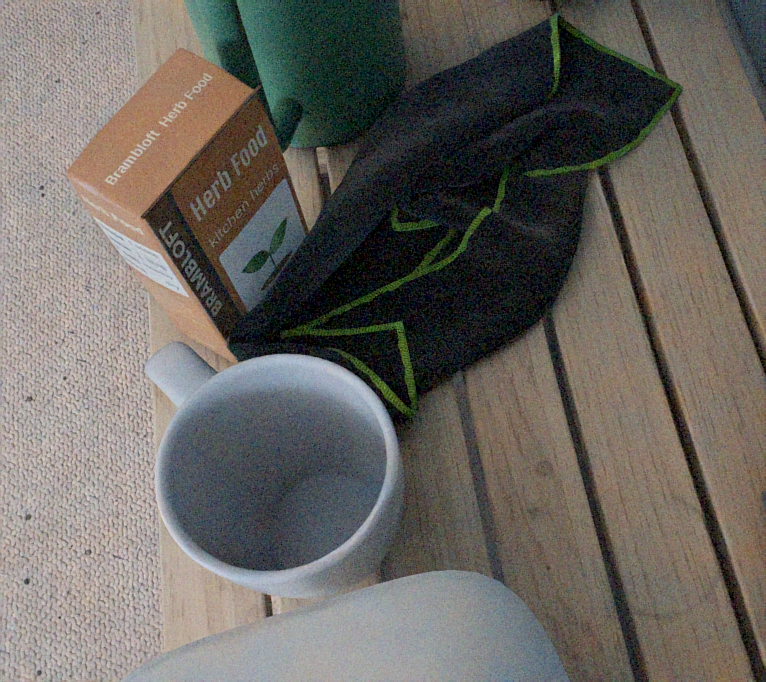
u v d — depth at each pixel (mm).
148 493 508
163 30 468
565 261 393
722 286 402
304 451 343
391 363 379
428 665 142
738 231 414
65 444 521
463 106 416
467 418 526
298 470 352
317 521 350
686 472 365
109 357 544
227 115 286
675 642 337
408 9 473
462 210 392
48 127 618
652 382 382
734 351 388
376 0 375
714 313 396
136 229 281
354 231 371
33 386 536
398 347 382
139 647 473
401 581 164
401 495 280
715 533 364
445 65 457
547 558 351
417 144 389
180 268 303
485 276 396
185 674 148
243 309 360
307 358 275
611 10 472
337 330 383
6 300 561
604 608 343
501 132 413
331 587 279
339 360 359
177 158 278
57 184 598
